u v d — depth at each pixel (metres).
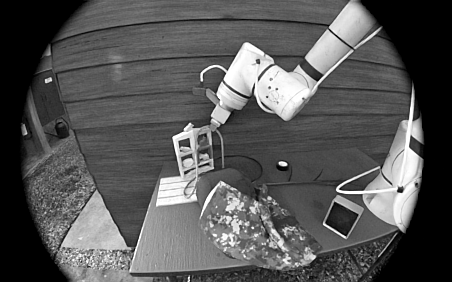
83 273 0.952
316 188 0.623
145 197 0.935
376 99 0.782
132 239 1.101
